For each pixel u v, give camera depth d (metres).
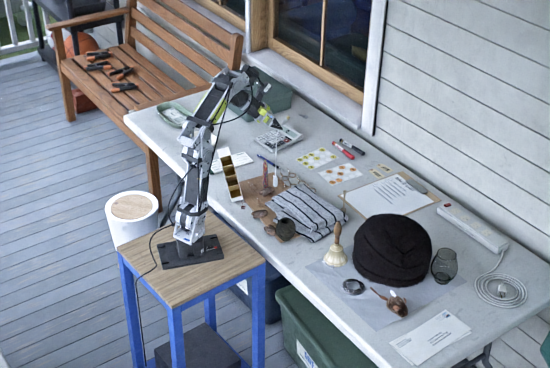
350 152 3.097
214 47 3.894
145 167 4.312
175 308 2.359
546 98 2.383
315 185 2.901
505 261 2.546
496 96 2.552
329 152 3.095
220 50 3.852
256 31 3.745
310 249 2.588
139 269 2.479
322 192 2.864
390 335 2.264
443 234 2.662
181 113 3.322
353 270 2.500
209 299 2.966
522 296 2.400
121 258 2.571
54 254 3.680
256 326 2.692
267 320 3.286
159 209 3.947
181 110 3.347
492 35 2.481
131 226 3.396
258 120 2.468
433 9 2.664
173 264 2.485
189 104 3.415
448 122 2.786
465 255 2.570
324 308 2.369
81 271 3.581
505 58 2.467
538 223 2.581
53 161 4.354
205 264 2.502
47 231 3.826
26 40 5.709
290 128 3.196
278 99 3.318
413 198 2.832
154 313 3.358
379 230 2.426
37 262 3.631
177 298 2.369
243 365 2.924
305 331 2.866
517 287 2.436
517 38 2.400
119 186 4.156
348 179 2.936
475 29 2.533
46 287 3.488
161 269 2.480
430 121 2.866
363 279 2.464
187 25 4.075
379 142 3.171
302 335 2.927
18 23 5.970
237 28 4.040
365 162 3.037
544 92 2.381
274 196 2.820
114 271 3.583
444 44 2.674
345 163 3.029
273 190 2.844
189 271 2.473
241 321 3.322
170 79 4.281
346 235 2.653
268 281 3.097
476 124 2.672
